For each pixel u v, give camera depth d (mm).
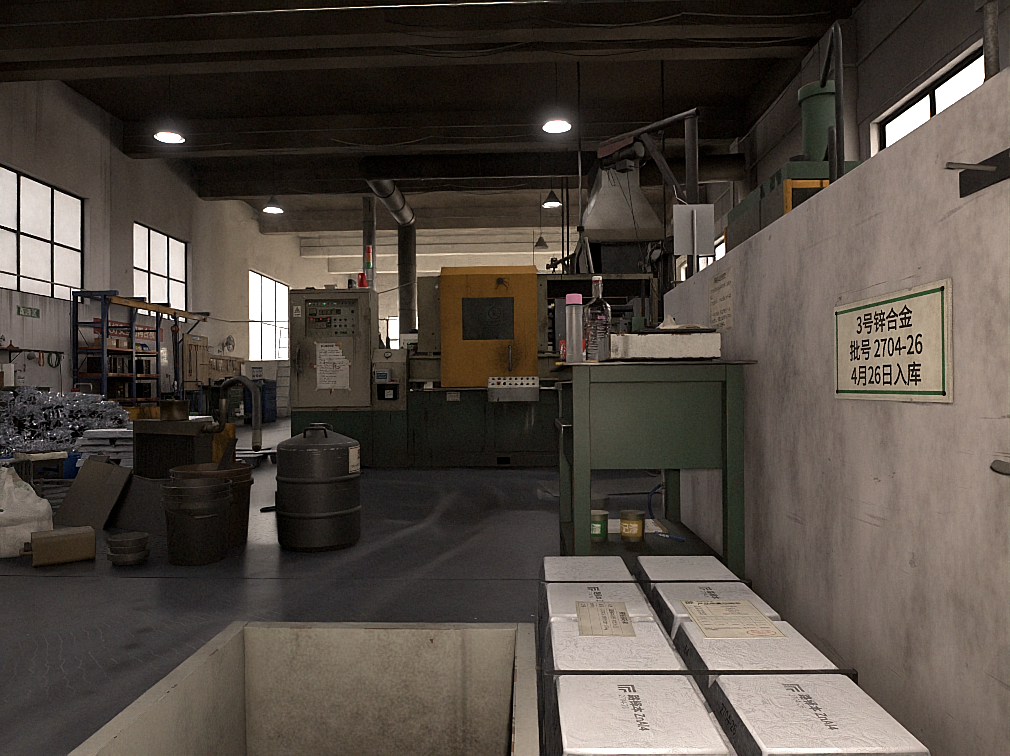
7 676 1702
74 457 5540
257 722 994
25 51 9078
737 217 2686
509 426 6234
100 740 670
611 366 1895
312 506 2998
